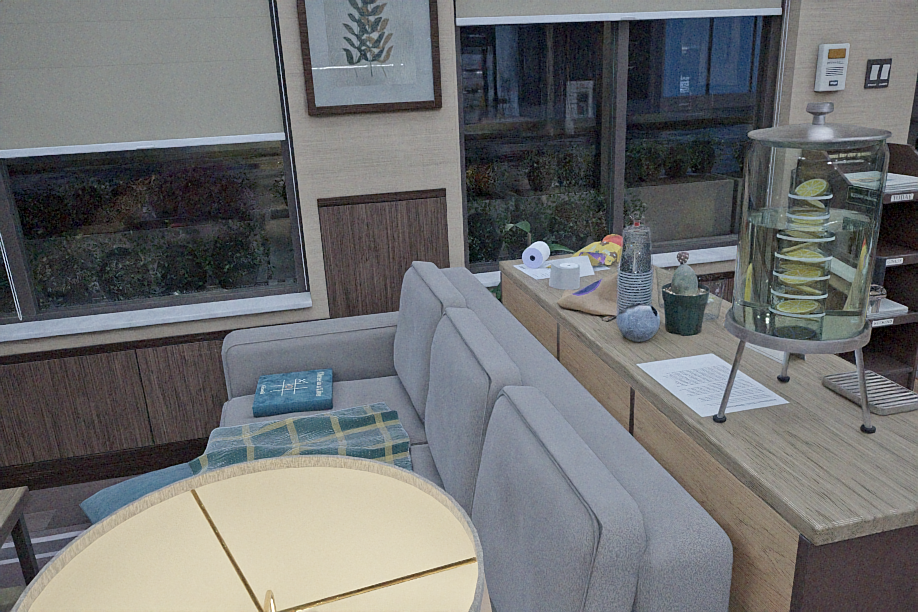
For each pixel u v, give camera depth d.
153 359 2.621
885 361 3.143
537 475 1.149
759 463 1.052
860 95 2.980
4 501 1.833
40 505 2.568
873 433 1.120
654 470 1.175
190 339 2.629
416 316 2.097
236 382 2.405
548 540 1.078
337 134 2.537
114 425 2.661
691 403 1.244
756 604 1.058
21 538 1.892
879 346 3.238
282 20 2.385
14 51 2.306
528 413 1.287
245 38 2.451
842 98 2.964
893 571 0.976
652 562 0.992
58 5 2.297
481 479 1.397
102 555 0.436
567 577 1.035
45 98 2.365
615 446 1.254
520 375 1.492
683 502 1.087
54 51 2.332
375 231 2.669
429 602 0.517
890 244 3.086
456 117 2.617
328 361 2.450
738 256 1.131
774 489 0.988
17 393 2.545
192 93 2.463
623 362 1.428
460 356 1.630
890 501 0.950
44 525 2.449
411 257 2.732
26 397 2.556
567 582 1.036
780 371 1.354
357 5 2.413
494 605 1.309
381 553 0.521
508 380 1.473
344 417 2.074
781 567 0.988
